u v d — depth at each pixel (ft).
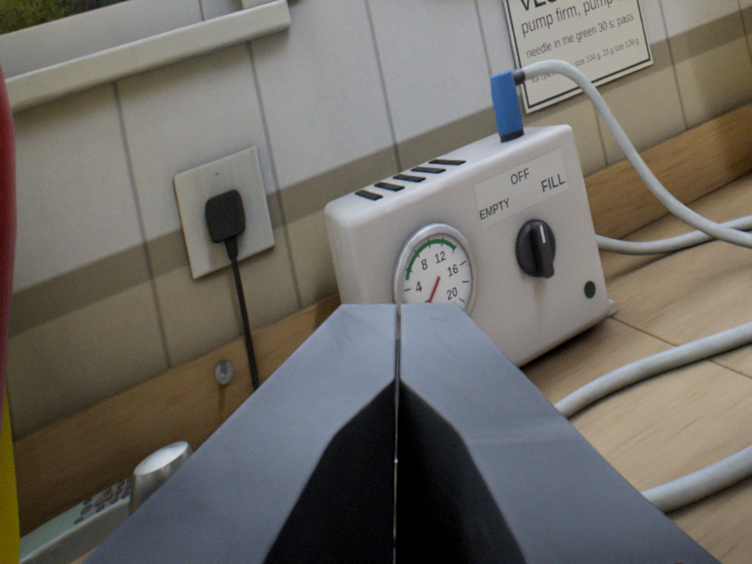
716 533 1.178
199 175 2.322
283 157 2.466
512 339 1.958
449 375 0.297
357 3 2.619
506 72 2.207
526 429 0.264
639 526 0.219
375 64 2.622
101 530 1.844
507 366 0.305
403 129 2.639
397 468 0.301
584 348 2.033
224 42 2.346
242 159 2.378
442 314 0.349
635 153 2.298
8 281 1.298
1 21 92.059
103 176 2.248
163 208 2.306
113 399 2.145
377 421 0.283
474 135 2.745
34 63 2.314
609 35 3.004
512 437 0.259
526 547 0.209
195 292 2.318
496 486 0.234
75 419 2.102
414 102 2.665
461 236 1.889
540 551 0.208
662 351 1.858
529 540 0.212
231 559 0.198
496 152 2.040
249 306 2.378
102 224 2.233
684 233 2.685
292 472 0.235
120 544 0.202
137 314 2.246
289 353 2.354
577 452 0.252
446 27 2.744
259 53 2.469
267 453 0.243
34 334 2.135
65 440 2.088
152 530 0.207
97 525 1.842
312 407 0.271
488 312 1.939
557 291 2.024
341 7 2.595
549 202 2.042
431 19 2.723
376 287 1.830
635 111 3.038
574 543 0.211
